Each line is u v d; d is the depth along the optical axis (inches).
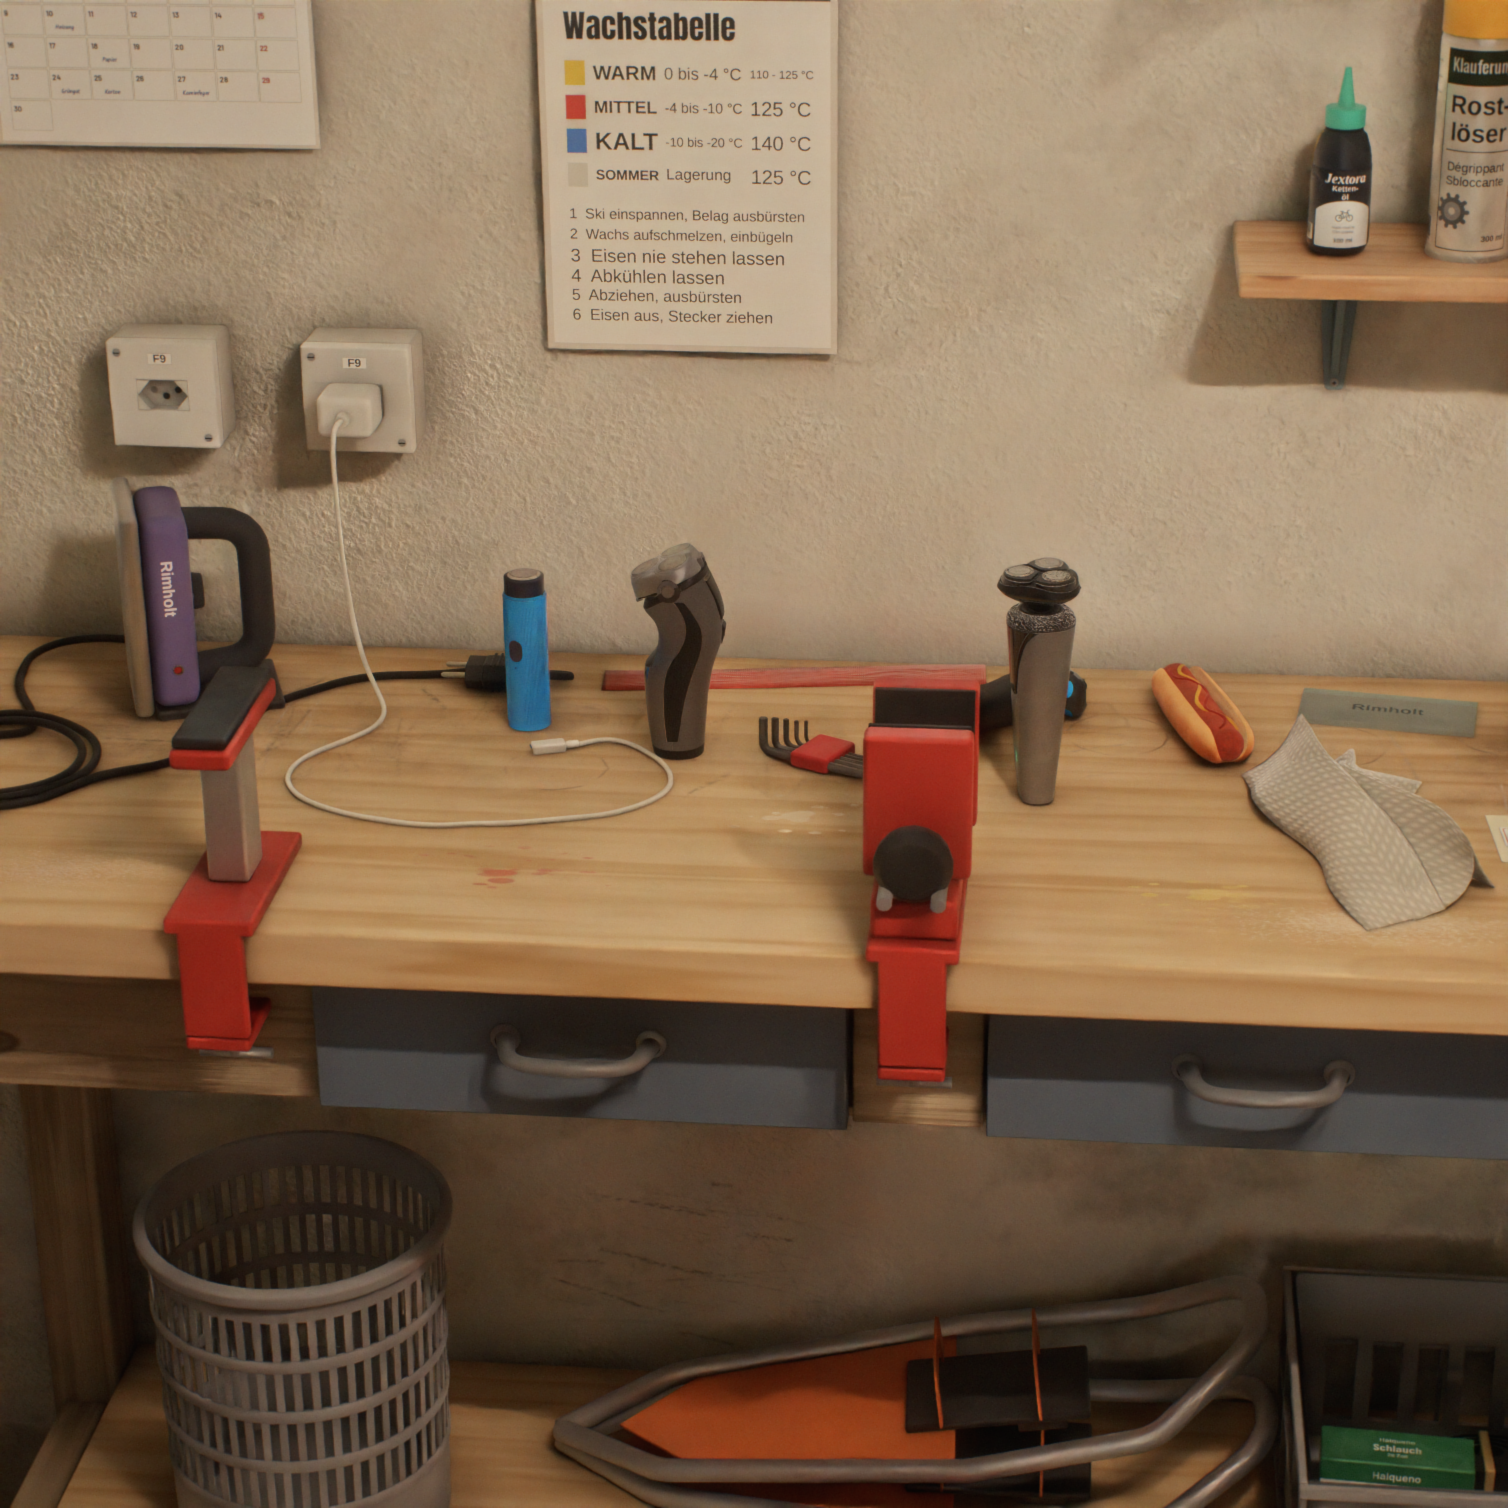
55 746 94.94
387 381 96.27
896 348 96.46
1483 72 86.82
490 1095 87.89
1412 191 93.15
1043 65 92.92
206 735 82.20
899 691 83.91
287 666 100.41
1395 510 97.08
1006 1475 100.79
